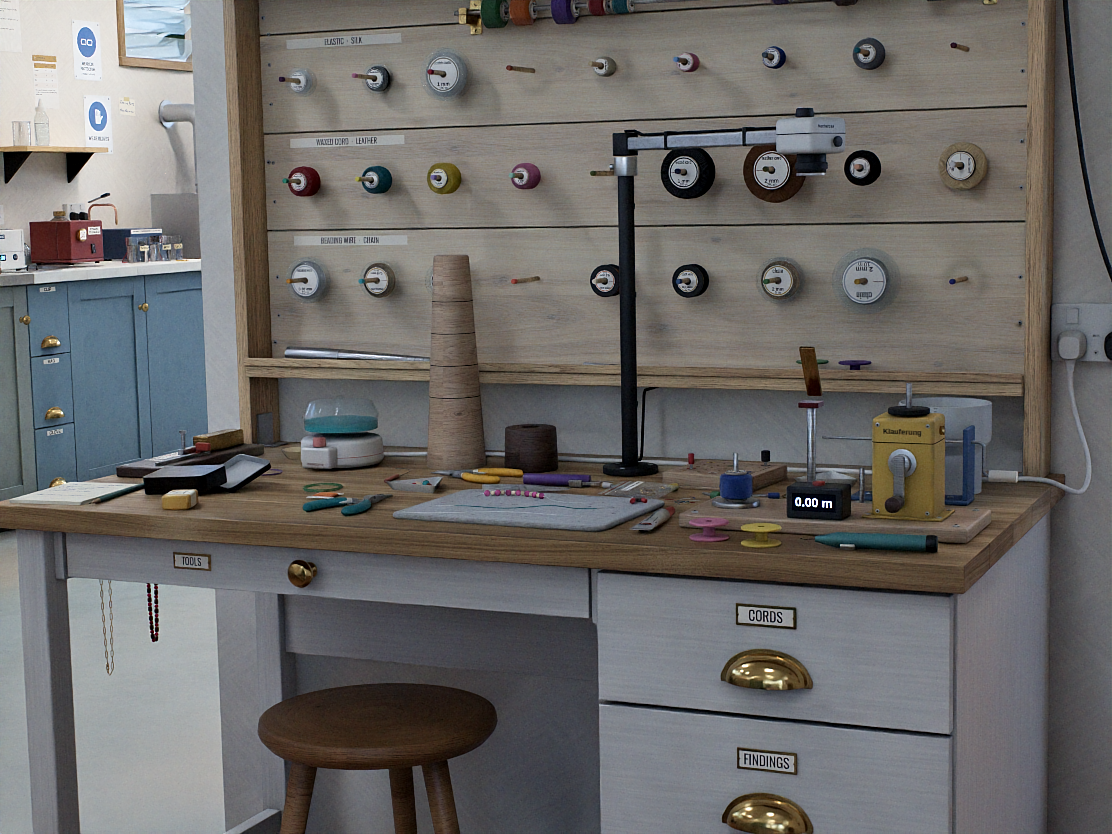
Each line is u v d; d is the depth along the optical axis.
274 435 2.965
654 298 2.676
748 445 2.668
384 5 2.796
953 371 2.513
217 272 3.000
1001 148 2.452
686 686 2.070
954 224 2.489
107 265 7.158
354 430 2.658
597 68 2.619
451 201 2.789
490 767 2.903
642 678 2.091
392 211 2.832
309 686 3.023
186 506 2.339
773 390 2.643
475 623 2.823
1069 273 2.458
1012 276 2.466
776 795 2.040
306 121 2.874
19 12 7.323
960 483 2.324
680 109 2.626
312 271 2.859
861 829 2.006
